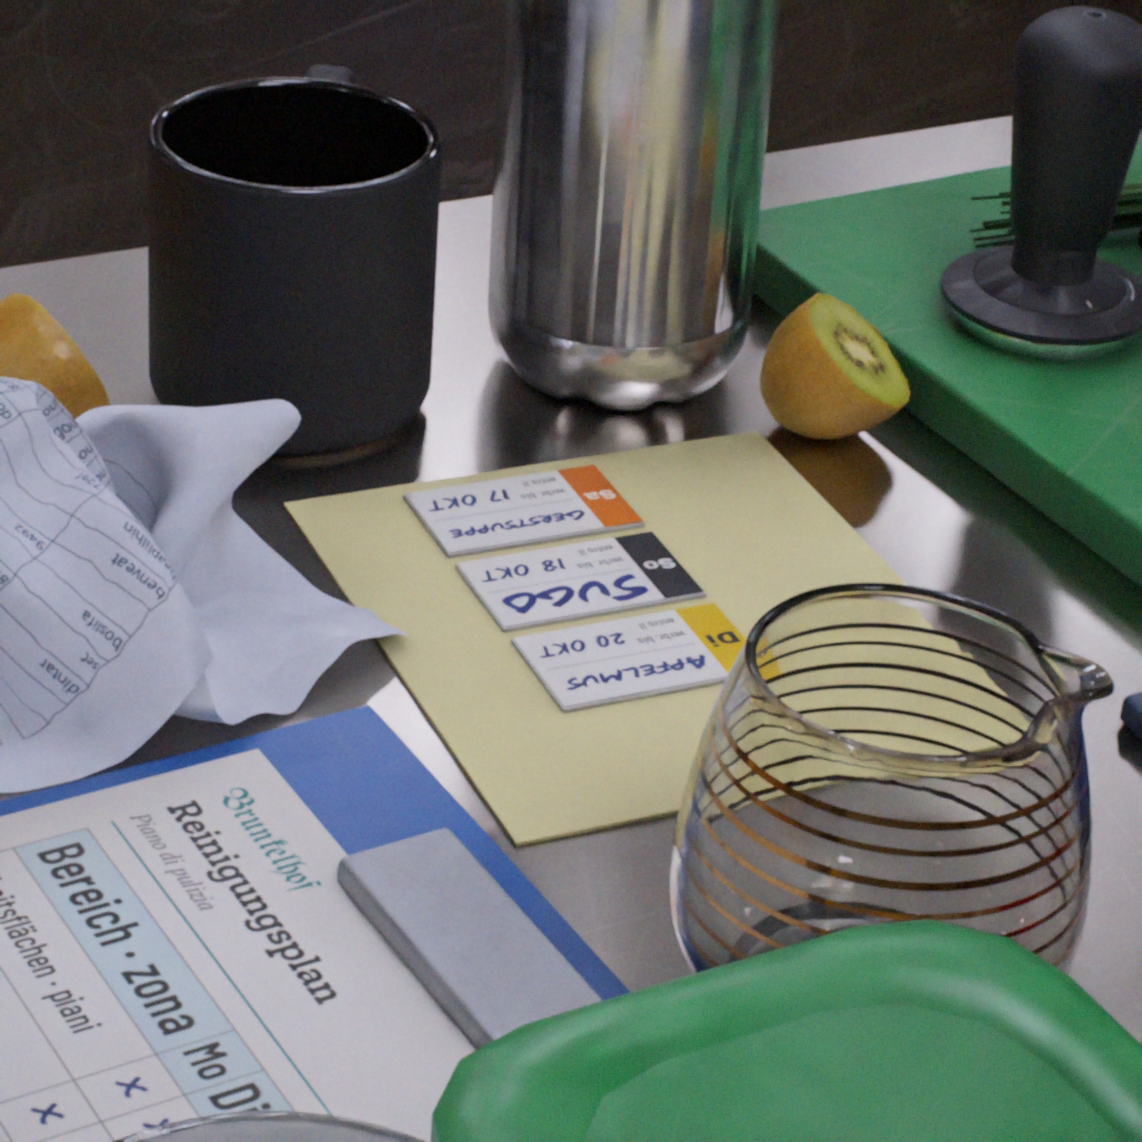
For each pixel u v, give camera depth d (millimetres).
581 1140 498
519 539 839
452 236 1015
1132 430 886
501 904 684
